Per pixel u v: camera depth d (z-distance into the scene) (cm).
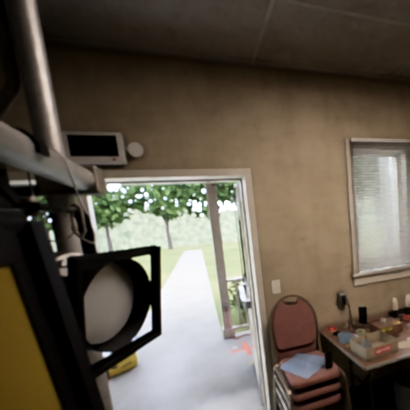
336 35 186.1
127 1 145.3
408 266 278.4
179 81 197.4
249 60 206.3
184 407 281.8
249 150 218.5
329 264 252.3
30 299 15.8
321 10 163.5
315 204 242.2
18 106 168.7
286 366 209.8
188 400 292.9
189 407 281.2
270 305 236.2
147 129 193.2
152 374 353.8
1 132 33.5
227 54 197.3
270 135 223.2
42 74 60.3
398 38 195.2
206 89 203.9
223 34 176.3
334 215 249.5
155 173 196.3
